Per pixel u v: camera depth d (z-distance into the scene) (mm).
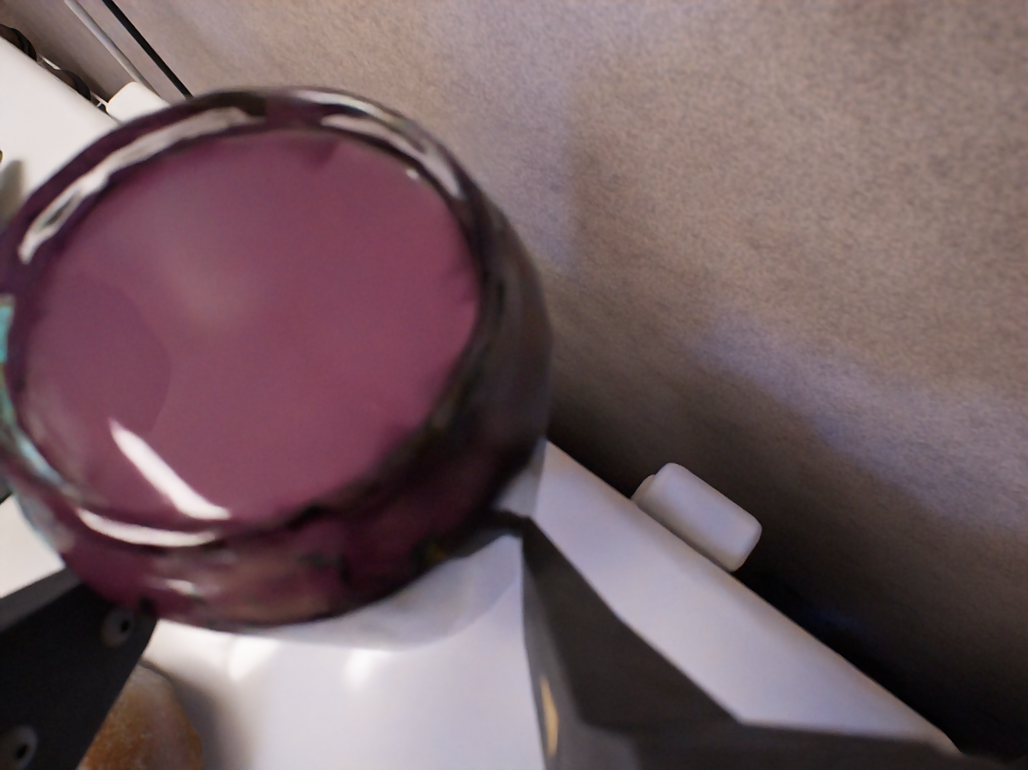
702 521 244
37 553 245
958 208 173
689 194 245
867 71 158
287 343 78
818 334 265
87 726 101
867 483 351
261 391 76
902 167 174
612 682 73
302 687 224
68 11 679
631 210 281
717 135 210
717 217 245
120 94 325
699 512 245
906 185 178
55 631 95
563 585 95
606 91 227
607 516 233
